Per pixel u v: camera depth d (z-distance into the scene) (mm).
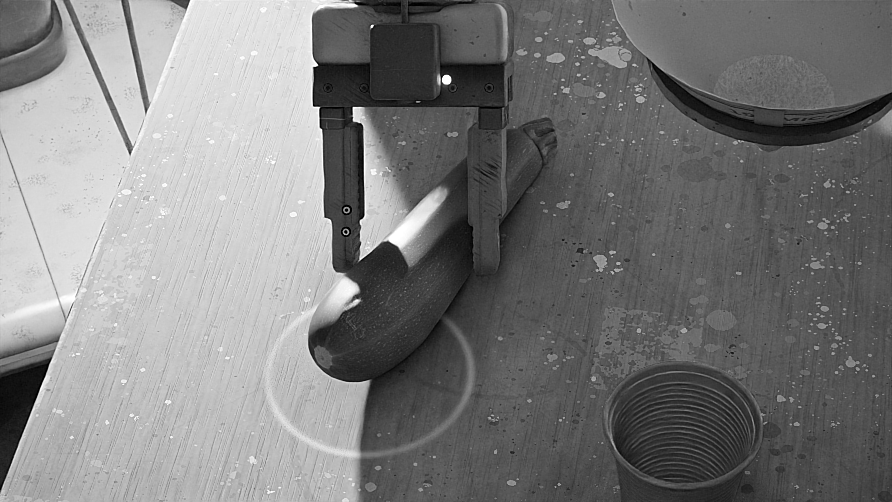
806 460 1097
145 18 2248
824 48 1033
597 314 1161
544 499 1087
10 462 2233
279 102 1269
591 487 1091
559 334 1153
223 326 1163
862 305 1160
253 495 1093
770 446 1103
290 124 1258
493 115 1122
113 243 1203
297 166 1236
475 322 1160
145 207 1220
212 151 1246
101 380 1143
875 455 1098
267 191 1225
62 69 2204
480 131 1125
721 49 1036
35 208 2084
